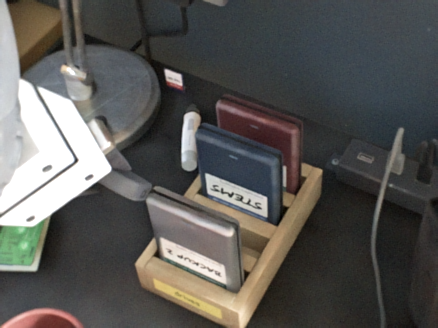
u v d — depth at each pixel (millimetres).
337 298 665
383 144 851
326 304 662
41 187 404
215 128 638
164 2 878
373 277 676
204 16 858
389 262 685
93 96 815
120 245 715
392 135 832
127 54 861
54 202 441
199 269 636
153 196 595
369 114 828
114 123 792
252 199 663
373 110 820
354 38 760
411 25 709
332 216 722
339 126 869
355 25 747
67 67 800
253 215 682
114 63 851
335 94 834
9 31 240
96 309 673
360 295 665
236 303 623
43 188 410
